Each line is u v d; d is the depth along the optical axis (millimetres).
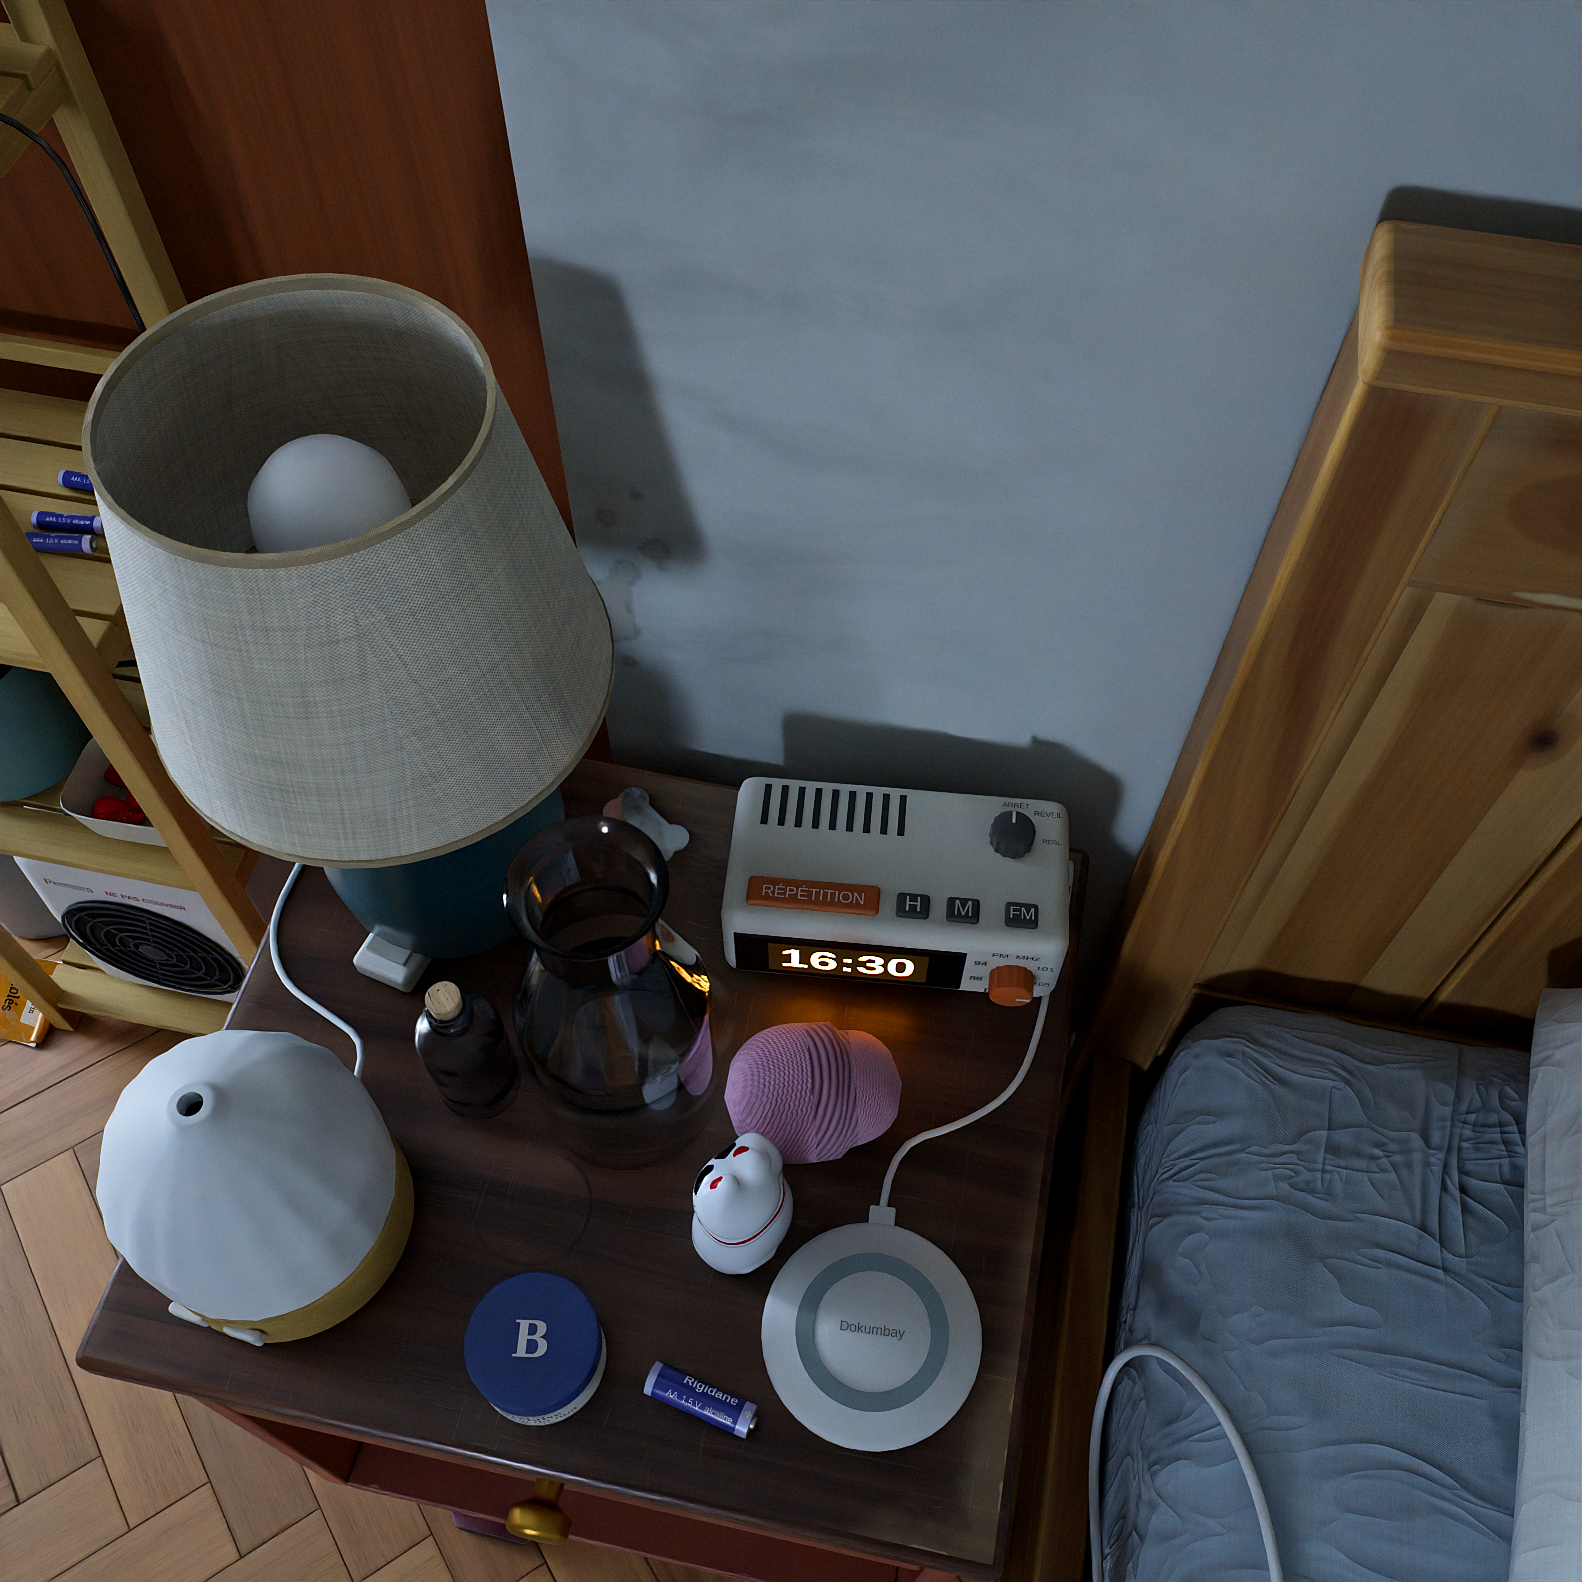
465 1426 654
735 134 521
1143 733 754
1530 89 453
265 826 591
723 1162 648
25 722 1038
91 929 1239
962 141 506
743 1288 687
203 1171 572
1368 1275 724
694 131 524
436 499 504
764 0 479
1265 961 820
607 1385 664
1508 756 636
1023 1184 714
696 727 832
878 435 624
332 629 514
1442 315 448
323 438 559
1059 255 535
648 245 568
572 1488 764
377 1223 642
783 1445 651
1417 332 444
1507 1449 687
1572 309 450
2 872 1317
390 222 819
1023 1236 701
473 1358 631
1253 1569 660
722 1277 689
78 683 840
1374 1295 720
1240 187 499
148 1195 574
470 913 725
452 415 632
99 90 758
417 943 743
